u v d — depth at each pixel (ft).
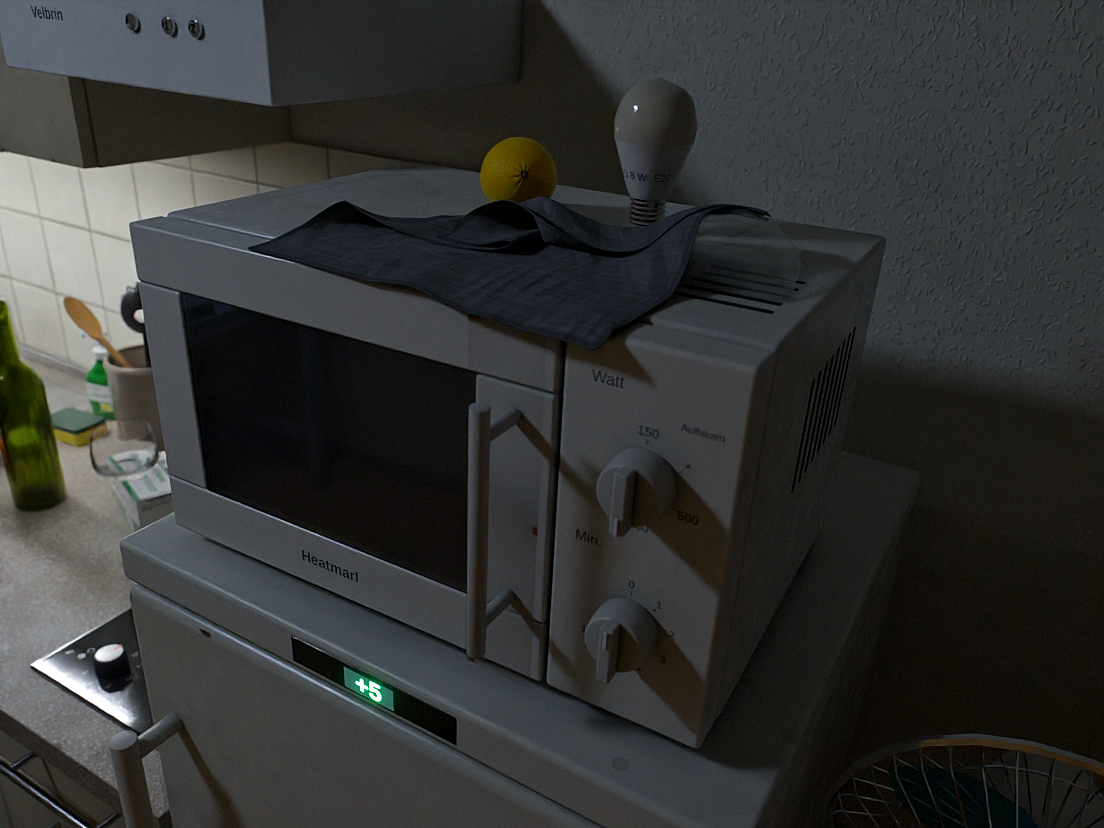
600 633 1.640
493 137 3.723
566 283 1.745
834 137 3.032
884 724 3.745
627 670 1.686
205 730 2.536
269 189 4.468
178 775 2.729
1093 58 2.596
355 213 2.054
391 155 4.031
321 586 2.187
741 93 3.139
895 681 3.646
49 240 5.623
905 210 2.997
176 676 2.512
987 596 3.321
